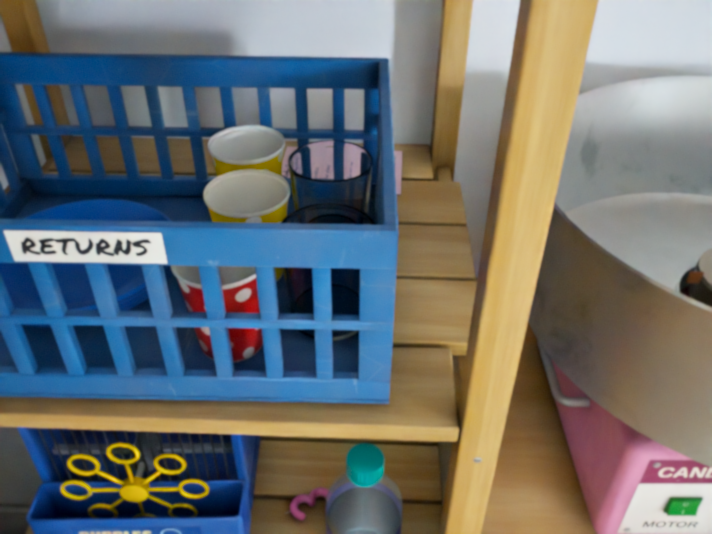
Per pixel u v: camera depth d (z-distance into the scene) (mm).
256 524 869
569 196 817
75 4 818
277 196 623
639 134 813
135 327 585
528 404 848
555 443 802
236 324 475
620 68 843
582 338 578
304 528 865
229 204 628
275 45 840
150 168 825
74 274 620
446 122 832
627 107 784
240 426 523
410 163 841
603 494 664
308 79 665
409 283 655
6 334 487
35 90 678
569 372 611
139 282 596
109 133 705
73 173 814
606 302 536
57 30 838
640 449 602
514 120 356
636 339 524
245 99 886
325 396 520
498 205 390
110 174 813
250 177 623
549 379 730
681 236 824
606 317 542
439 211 755
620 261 502
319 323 474
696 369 497
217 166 655
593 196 844
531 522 720
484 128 900
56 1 816
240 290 501
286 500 897
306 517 878
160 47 847
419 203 768
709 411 510
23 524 1513
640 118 800
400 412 529
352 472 660
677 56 832
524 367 899
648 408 547
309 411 529
